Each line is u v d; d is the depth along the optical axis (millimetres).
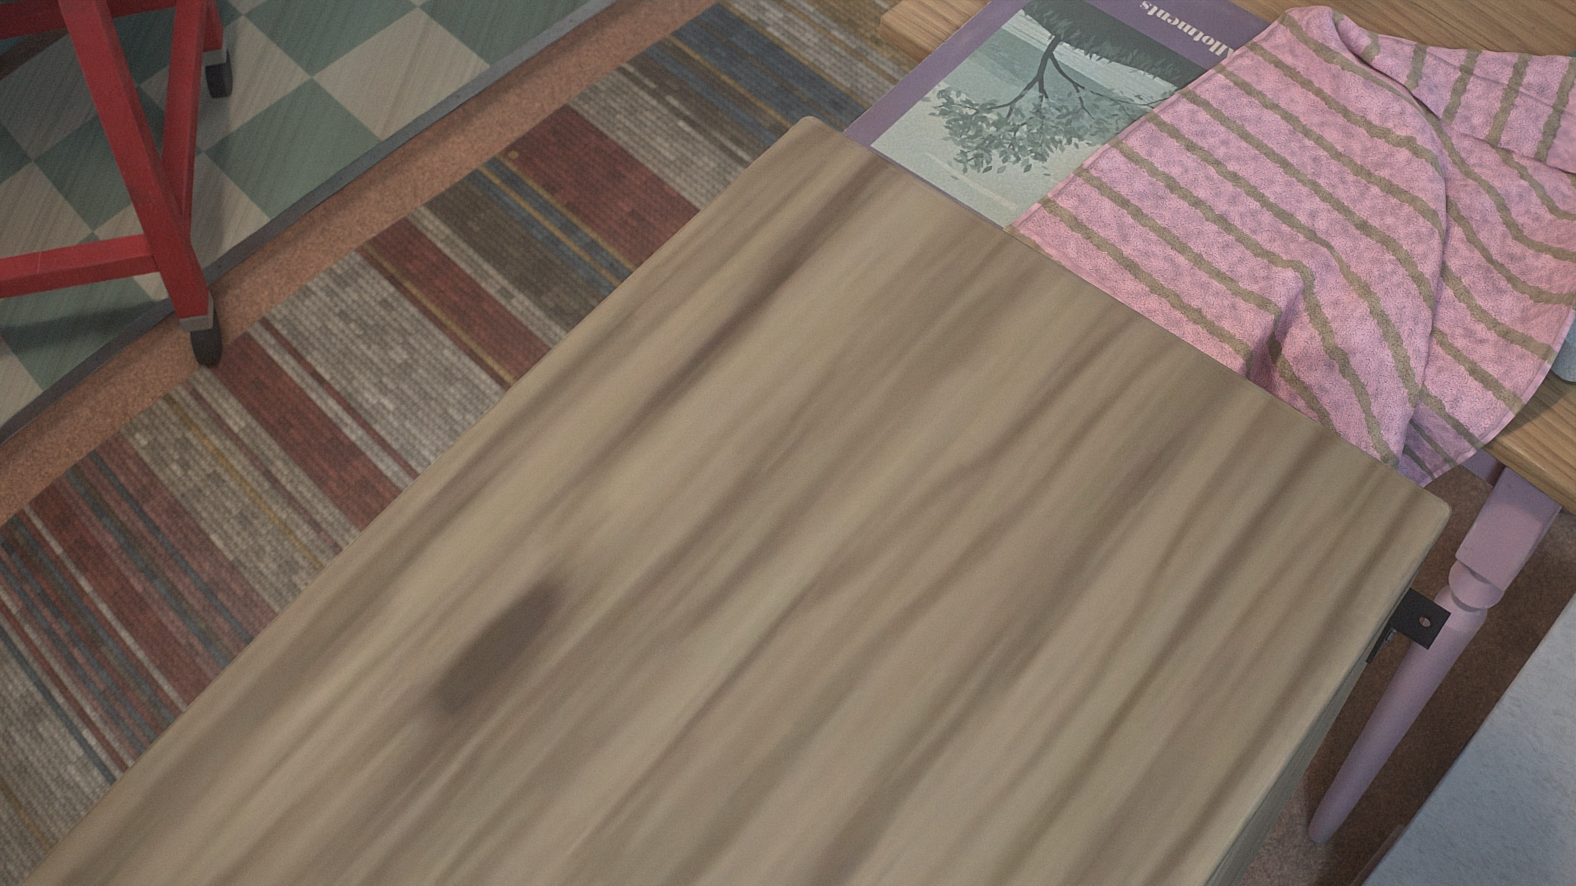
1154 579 960
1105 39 1381
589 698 890
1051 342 1040
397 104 2290
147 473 1944
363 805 843
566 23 2395
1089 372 1031
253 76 2298
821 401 1003
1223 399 1029
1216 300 1243
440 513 939
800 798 872
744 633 919
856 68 2391
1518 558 1329
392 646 893
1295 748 913
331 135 2251
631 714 887
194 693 1802
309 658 884
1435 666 1498
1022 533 968
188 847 818
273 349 2056
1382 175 1315
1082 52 1371
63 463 1942
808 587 937
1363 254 1277
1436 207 1282
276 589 1882
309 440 1992
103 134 2221
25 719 1756
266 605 1870
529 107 2308
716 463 974
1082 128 1326
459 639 900
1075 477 991
